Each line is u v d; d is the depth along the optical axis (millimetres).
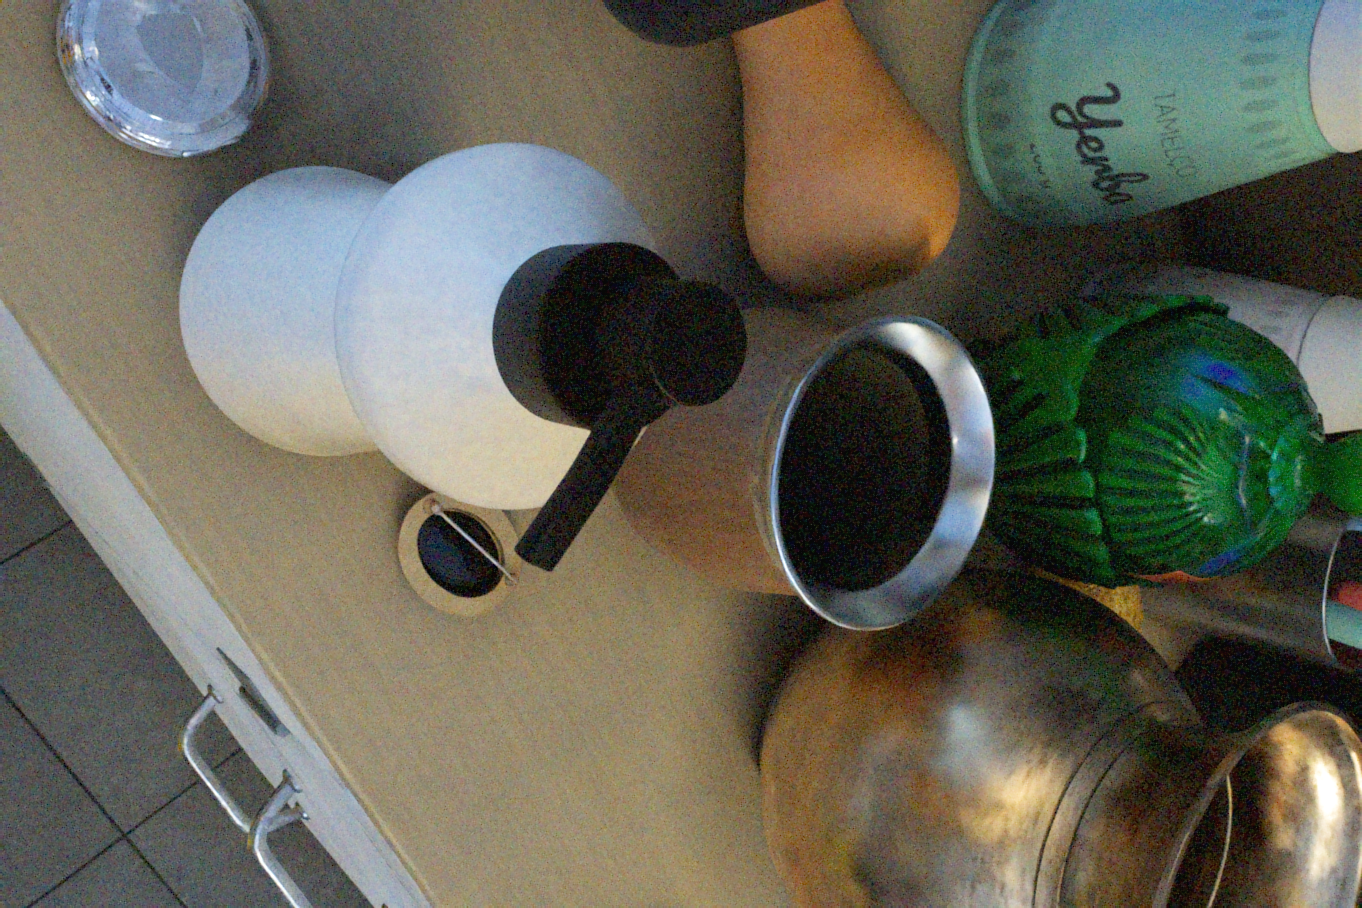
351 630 332
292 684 324
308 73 303
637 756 398
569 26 345
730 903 433
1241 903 365
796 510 384
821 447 385
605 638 383
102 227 280
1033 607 364
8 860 1114
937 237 360
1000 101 429
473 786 362
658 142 369
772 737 390
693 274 384
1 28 263
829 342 292
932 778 335
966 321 464
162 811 1191
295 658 323
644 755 400
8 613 1084
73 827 1143
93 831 1155
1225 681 568
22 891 1125
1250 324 443
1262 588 493
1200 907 374
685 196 377
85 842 1152
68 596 1112
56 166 273
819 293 365
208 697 757
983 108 436
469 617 353
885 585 326
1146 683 352
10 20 264
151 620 961
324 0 303
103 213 280
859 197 341
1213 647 595
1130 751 330
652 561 390
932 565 331
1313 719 326
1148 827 306
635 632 390
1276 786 354
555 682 374
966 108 442
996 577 385
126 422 290
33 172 271
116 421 288
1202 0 384
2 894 1115
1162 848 293
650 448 327
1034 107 419
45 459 674
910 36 425
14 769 1105
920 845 334
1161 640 580
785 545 290
